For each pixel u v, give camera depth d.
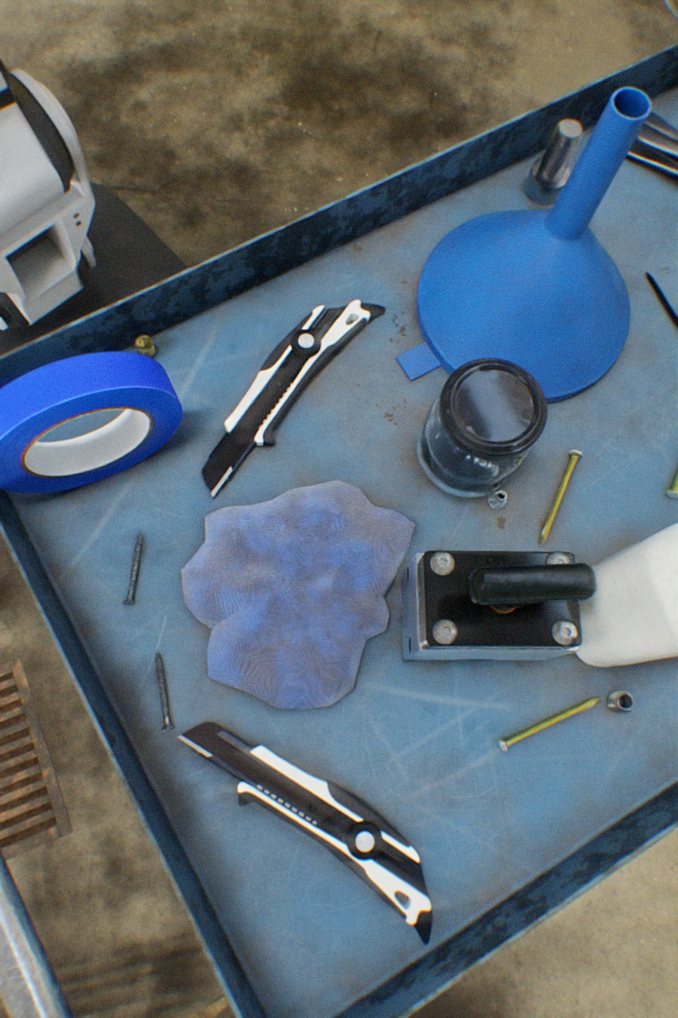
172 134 1.598
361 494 0.516
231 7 1.703
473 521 0.527
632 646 0.421
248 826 0.464
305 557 0.486
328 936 0.449
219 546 0.493
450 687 0.494
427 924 0.449
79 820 1.214
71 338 0.505
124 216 1.337
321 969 0.444
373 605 0.484
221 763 0.466
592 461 0.544
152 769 0.471
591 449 0.546
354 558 0.486
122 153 1.578
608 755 0.486
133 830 1.213
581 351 0.528
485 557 0.436
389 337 0.564
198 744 0.470
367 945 0.449
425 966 0.432
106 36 1.663
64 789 1.226
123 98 1.618
